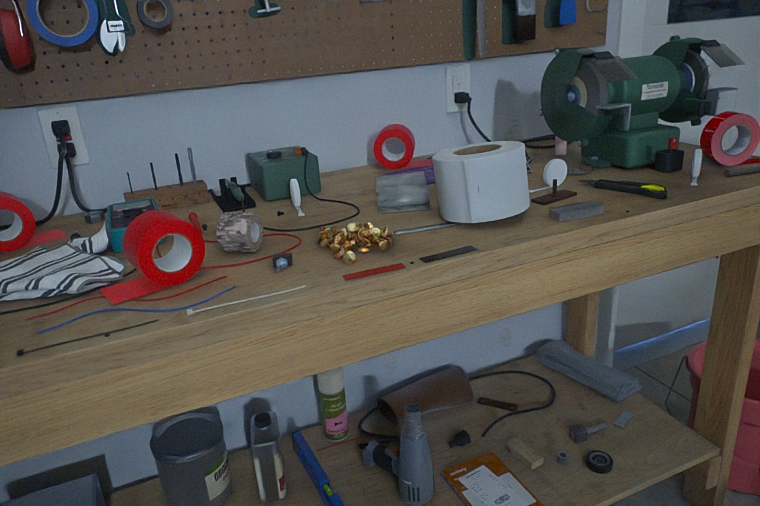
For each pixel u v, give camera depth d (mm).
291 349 801
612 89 1209
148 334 713
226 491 1366
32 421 690
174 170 1281
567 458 1403
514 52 1503
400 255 891
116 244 972
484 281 902
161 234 805
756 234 1141
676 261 1070
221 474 1341
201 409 1486
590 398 1634
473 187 949
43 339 715
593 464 1376
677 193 1083
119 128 1211
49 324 751
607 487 1333
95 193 1231
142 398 737
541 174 1261
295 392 1584
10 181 1162
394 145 1476
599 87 1149
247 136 1321
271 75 1277
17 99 1103
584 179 1205
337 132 1404
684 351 2212
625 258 1013
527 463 1404
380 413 1631
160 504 1370
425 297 866
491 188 947
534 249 920
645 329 2251
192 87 1220
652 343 2269
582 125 1192
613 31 1639
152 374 732
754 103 2099
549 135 1591
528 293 947
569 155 1400
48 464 1370
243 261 908
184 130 1262
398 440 1523
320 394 1497
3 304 816
